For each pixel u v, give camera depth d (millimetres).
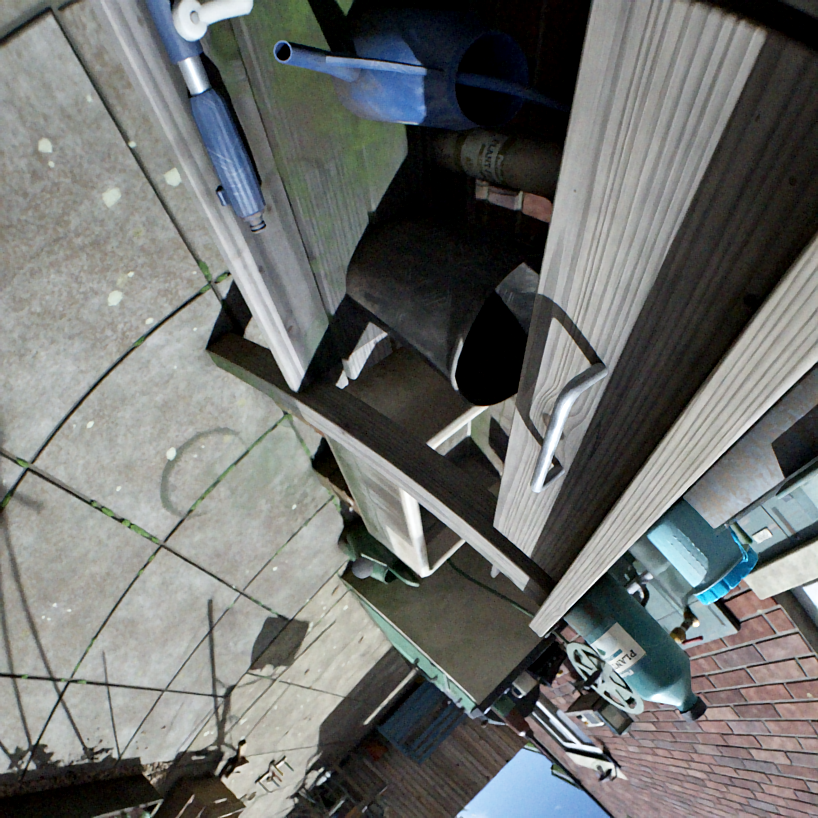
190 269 310
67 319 235
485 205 339
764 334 78
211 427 680
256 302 303
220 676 1591
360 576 1259
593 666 1512
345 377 538
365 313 397
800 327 64
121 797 1342
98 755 1202
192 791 1926
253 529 1088
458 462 1146
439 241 266
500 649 1810
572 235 101
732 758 1620
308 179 158
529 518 412
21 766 859
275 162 120
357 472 772
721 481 248
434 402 607
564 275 130
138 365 418
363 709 4535
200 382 557
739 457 215
